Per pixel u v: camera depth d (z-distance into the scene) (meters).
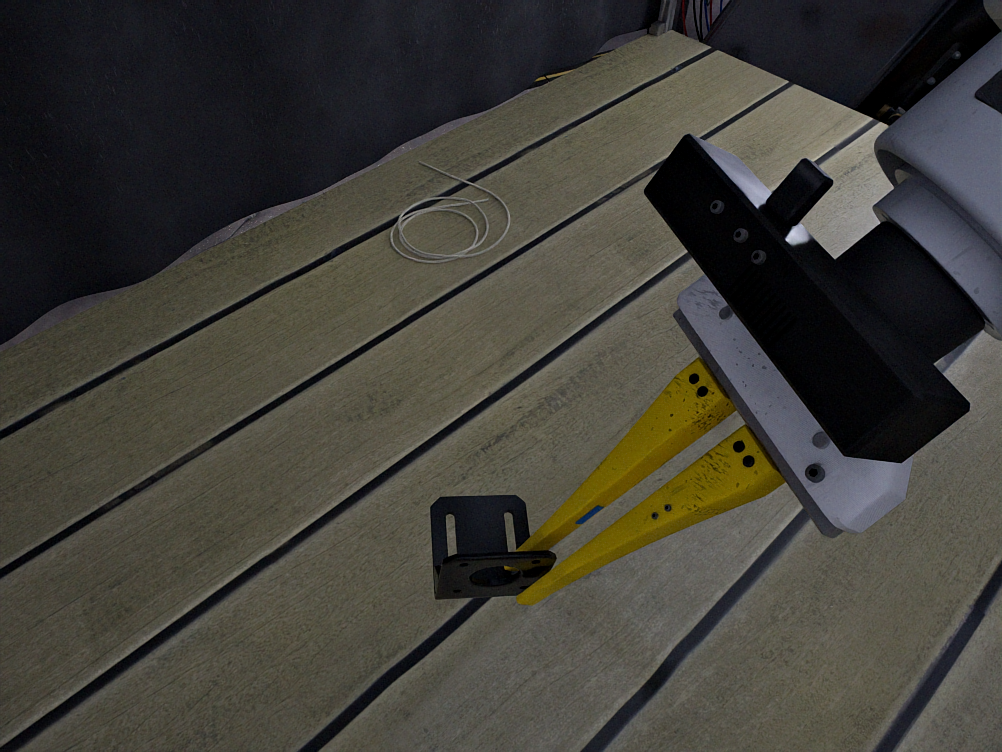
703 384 0.296
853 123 1.120
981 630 0.622
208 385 0.785
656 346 0.826
